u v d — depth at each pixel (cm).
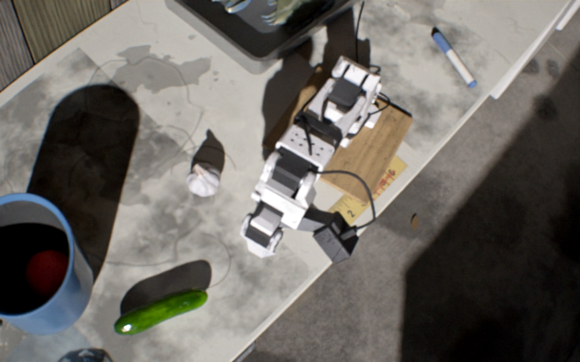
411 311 169.0
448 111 95.5
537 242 185.4
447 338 166.8
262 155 86.6
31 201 62.5
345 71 64.2
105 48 91.0
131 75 89.4
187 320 74.7
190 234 79.8
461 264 177.8
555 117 210.8
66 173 80.7
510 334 169.8
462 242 181.1
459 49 102.2
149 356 71.8
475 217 185.7
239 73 92.3
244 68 92.0
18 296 70.4
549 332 171.9
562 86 219.1
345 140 82.4
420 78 97.5
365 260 173.8
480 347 166.7
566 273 182.1
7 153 80.4
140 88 88.5
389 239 177.9
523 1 112.6
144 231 78.9
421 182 188.1
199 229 80.3
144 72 89.9
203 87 90.2
